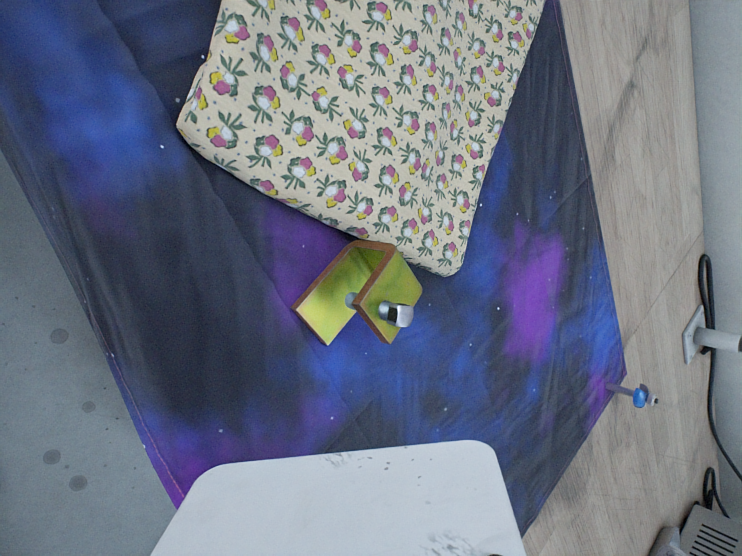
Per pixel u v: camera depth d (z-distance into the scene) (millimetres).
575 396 497
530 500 467
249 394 251
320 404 284
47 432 980
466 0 301
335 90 242
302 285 265
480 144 321
